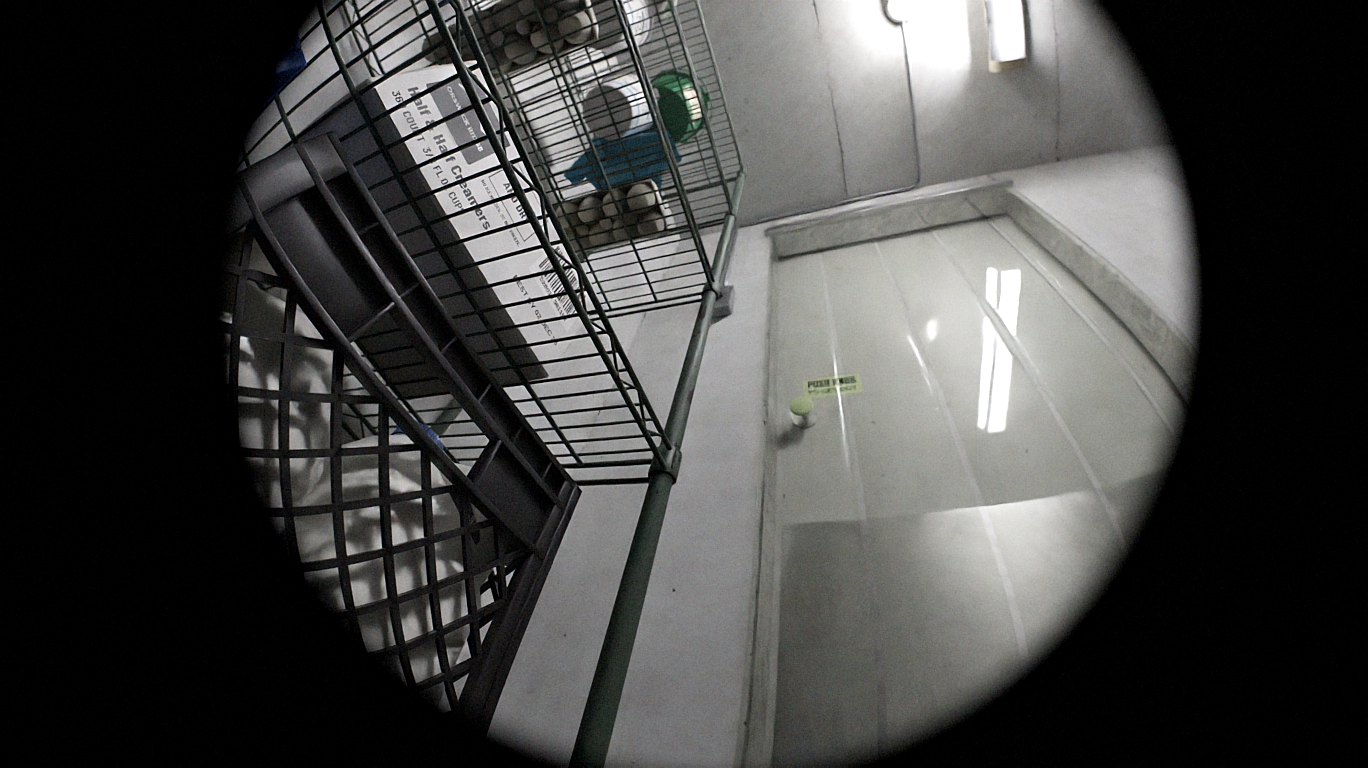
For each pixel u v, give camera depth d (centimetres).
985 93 161.5
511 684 62.8
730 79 174.1
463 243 37.5
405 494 23.0
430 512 24.3
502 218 43.0
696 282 171.4
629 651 31.5
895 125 174.2
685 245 209.6
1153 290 92.4
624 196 75.9
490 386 30.6
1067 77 151.6
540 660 65.8
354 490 22.2
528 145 108.2
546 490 33.5
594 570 78.9
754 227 203.0
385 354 47.4
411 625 21.4
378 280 23.7
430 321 27.5
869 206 177.4
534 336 44.2
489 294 39.9
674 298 82.4
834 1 153.1
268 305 20.2
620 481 47.9
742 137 186.2
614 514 89.1
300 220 20.2
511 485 31.0
